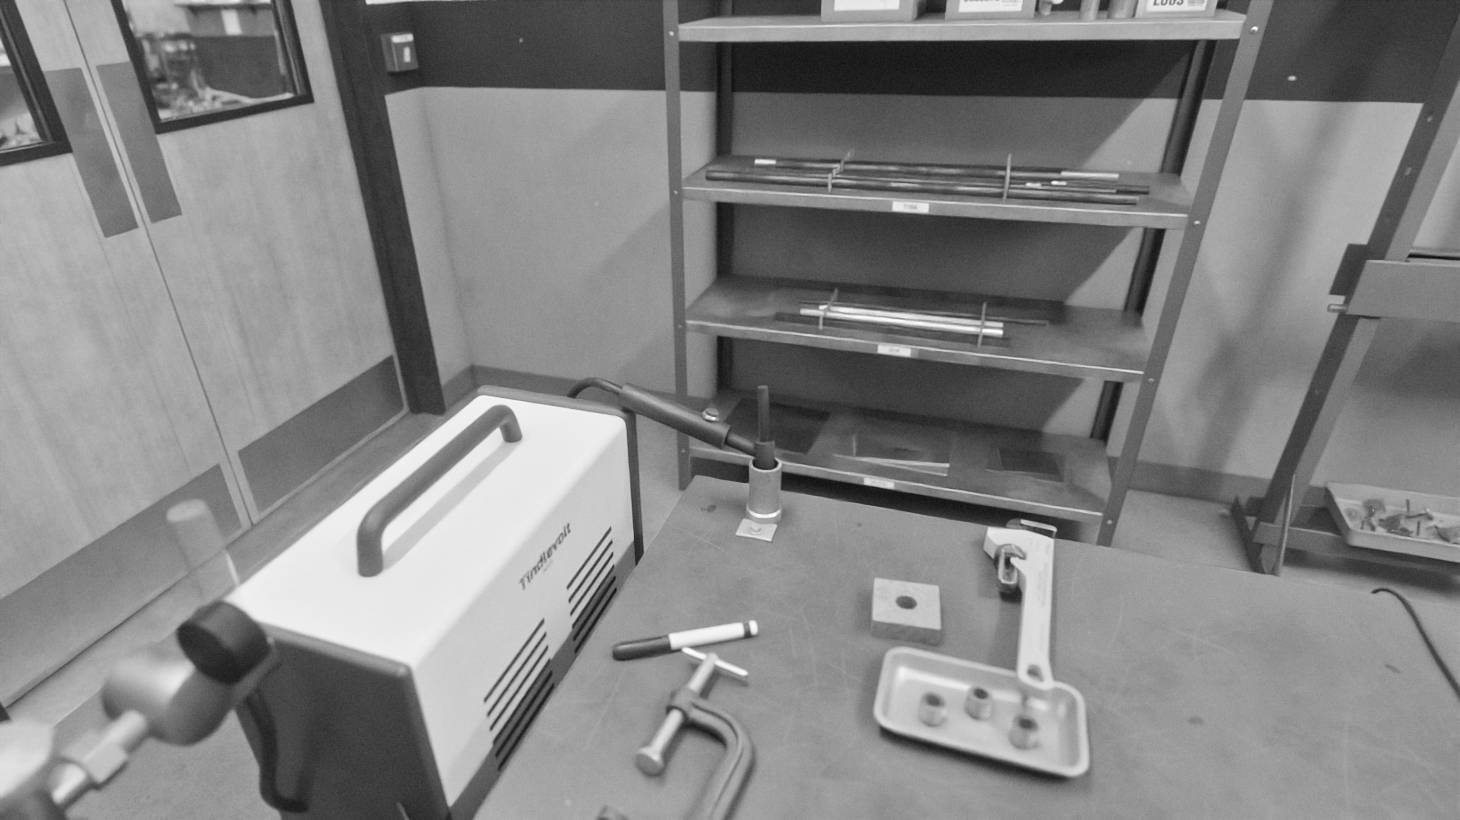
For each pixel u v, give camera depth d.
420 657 0.617
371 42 2.392
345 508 0.782
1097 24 1.598
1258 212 2.012
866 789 0.614
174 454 2.129
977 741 0.646
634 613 0.789
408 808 0.682
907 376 2.541
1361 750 0.630
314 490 2.581
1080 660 0.719
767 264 2.527
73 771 0.469
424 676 0.623
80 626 1.960
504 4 2.426
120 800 1.622
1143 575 0.815
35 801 0.441
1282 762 0.623
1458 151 1.825
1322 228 1.982
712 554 0.865
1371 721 0.653
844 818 0.593
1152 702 0.677
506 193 2.732
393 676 0.593
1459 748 0.629
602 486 0.892
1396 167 1.877
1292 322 2.100
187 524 2.197
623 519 0.967
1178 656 0.720
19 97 7.488
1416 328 2.012
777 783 0.620
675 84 1.936
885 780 0.620
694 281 2.643
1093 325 2.125
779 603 0.795
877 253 2.390
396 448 2.796
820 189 1.991
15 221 1.698
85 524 1.935
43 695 1.864
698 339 2.741
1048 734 0.650
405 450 2.790
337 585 0.683
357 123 2.501
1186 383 2.262
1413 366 2.053
